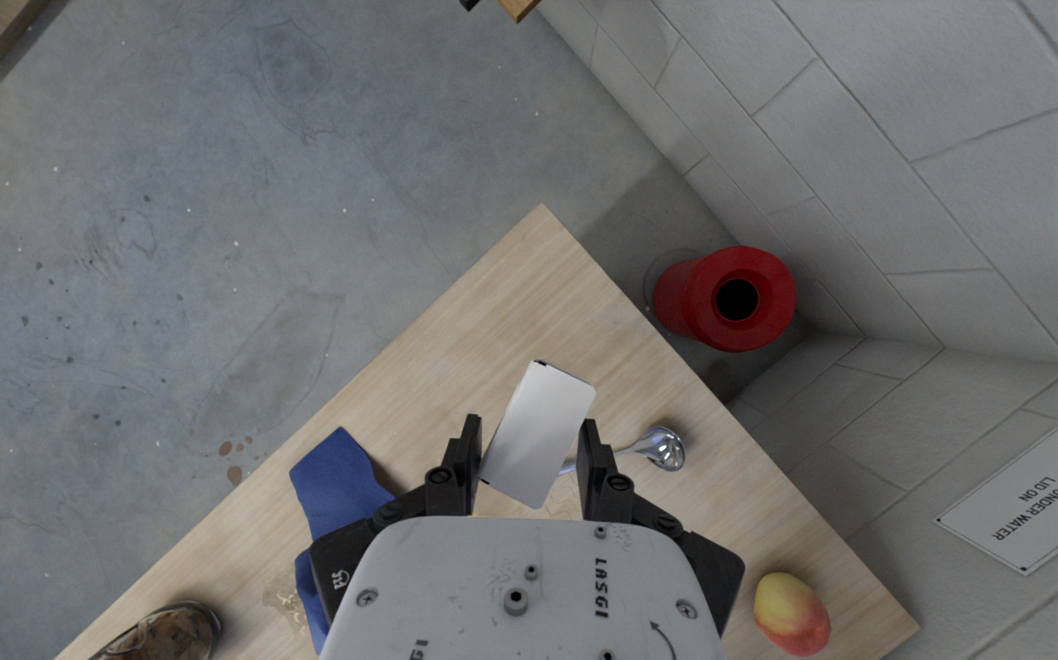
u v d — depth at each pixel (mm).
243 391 1448
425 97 1325
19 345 1463
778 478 530
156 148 1375
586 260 512
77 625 1567
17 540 1541
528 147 1328
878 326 1050
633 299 1363
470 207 1354
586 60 1271
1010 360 775
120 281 1425
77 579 1547
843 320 1164
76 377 1467
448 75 1315
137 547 1525
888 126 645
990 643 502
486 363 529
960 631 530
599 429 532
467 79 1314
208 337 1433
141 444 1483
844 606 543
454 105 1324
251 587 574
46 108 1375
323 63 1326
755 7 681
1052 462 599
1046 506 565
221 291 1415
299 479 541
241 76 1341
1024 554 542
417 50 1311
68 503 1517
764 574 543
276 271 1400
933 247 741
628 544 125
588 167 1327
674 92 1028
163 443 1479
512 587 107
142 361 1451
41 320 1451
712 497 536
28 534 1537
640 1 890
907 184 691
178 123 1364
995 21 458
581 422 184
